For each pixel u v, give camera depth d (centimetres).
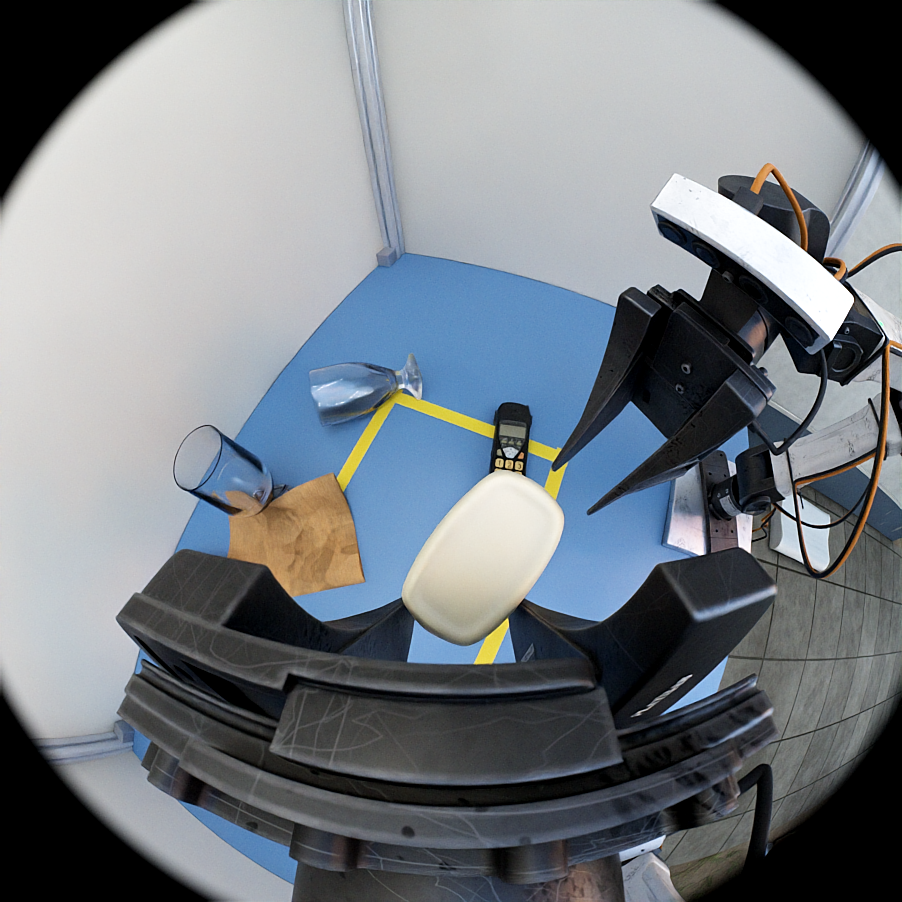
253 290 42.0
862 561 83.0
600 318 61.2
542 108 31.5
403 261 71.9
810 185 15.0
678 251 43.9
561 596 38.3
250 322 44.4
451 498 45.0
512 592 10.0
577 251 55.8
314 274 53.6
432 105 36.2
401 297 64.9
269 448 49.3
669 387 15.2
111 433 25.6
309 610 37.9
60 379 16.0
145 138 11.2
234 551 40.7
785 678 69.6
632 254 50.1
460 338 58.5
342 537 42.5
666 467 13.9
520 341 57.9
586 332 59.1
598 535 41.7
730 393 9.6
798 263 5.1
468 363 55.7
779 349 75.1
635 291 12.2
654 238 44.6
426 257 72.4
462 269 69.3
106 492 26.0
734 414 9.8
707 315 10.6
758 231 6.0
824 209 16.0
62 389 16.6
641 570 38.9
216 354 40.3
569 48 18.9
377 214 61.2
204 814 16.2
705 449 11.9
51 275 10.1
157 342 29.1
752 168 21.3
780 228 7.1
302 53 18.2
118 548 28.6
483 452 48.0
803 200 5.7
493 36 20.2
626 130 29.0
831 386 66.9
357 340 59.4
